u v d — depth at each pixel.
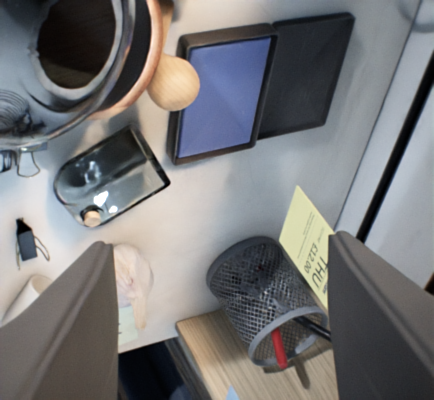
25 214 0.540
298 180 0.666
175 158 0.557
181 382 0.960
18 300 0.588
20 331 0.072
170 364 0.976
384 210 0.678
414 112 0.619
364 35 0.566
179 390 0.955
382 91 0.627
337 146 0.655
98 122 0.509
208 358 0.720
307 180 0.672
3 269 0.573
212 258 0.694
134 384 1.053
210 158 0.590
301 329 0.764
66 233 0.576
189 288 0.713
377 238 0.697
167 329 0.751
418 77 0.595
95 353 0.085
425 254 0.637
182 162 0.555
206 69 0.499
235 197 0.642
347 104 0.618
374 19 0.557
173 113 0.525
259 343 0.643
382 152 0.662
